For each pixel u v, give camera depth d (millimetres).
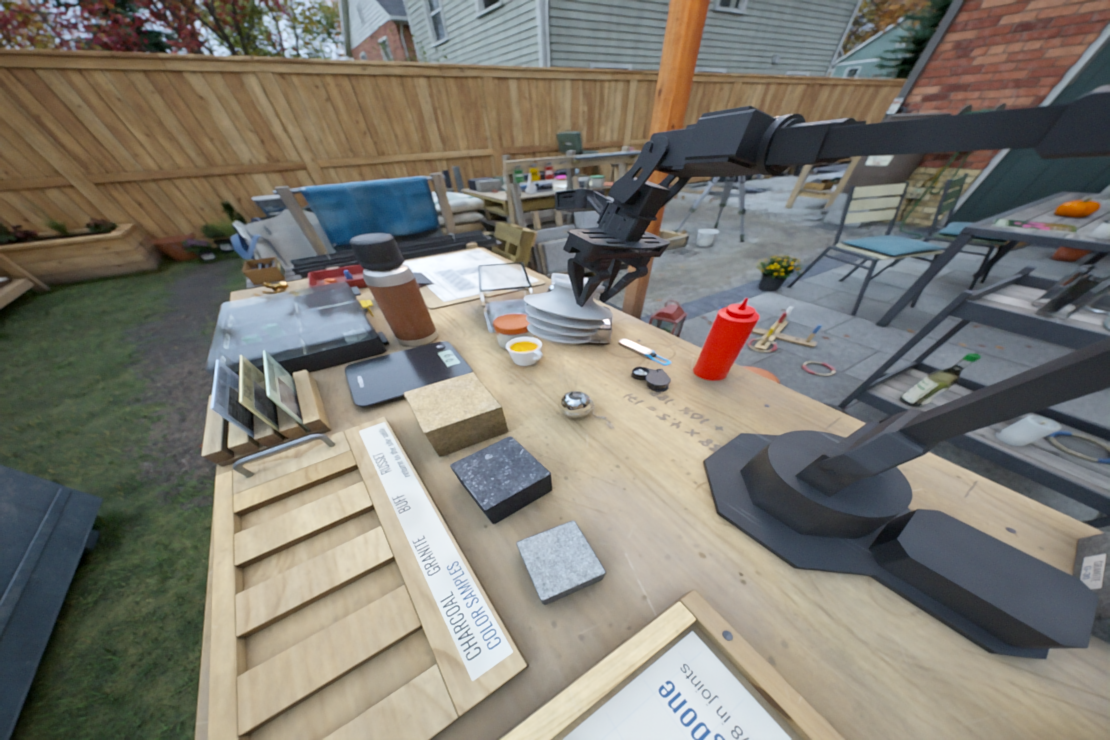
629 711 258
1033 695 266
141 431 1593
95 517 1153
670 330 2033
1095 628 289
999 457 1063
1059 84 2949
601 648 298
